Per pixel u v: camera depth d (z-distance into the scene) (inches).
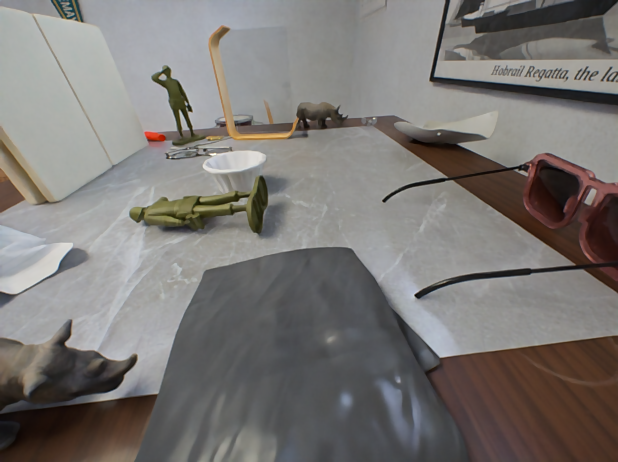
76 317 6.82
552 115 17.49
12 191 14.73
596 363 5.24
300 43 60.42
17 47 11.77
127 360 4.58
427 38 31.16
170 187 13.97
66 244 9.20
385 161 15.75
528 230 9.16
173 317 6.67
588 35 14.69
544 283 7.01
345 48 61.90
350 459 3.42
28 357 3.91
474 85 23.36
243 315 5.78
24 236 9.58
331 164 15.77
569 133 16.55
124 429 4.67
